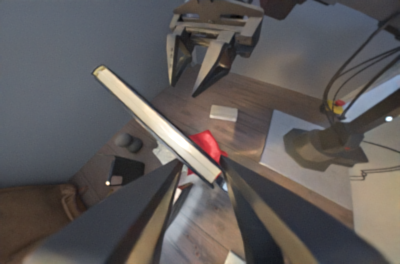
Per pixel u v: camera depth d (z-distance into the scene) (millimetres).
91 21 283
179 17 142
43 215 249
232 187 66
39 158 310
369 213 322
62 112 317
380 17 102
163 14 454
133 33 391
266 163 390
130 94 80
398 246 243
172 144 73
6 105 222
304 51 449
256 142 450
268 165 386
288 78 574
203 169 71
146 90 575
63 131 338
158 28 467
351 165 352
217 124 513
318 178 348
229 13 104
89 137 421
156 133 75
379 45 322
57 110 305
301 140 376
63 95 303
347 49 372
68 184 378
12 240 181
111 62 375
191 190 370
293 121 480
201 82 130
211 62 113
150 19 419
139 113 77
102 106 416
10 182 273
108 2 293
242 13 97
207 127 507
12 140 249
